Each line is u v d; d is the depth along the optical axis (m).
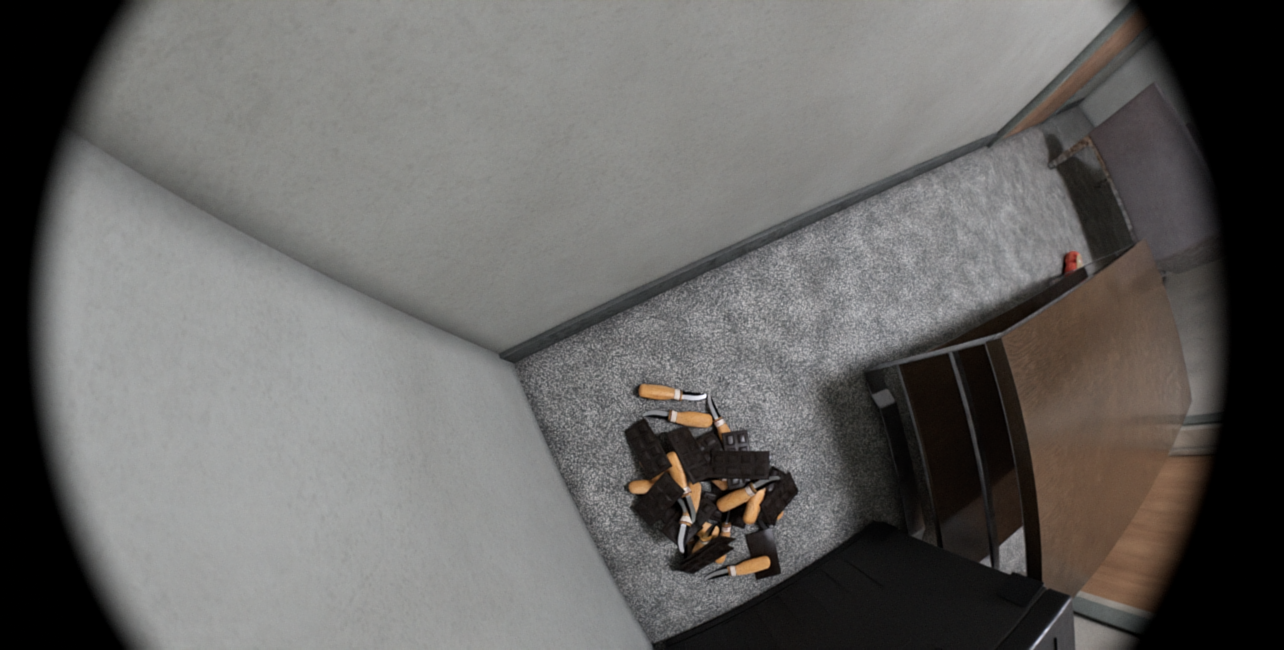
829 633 0.461
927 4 0.254
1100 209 0.965
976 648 0.244
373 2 0.122
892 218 0.940
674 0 0.205
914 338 0.845
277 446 0.166
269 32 0.099
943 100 0.520
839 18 0.261
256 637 0.084
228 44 0.087
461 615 0.247
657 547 0.746
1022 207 0.955
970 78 0.460
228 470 0.122
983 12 0.273
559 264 0.532
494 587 0.321
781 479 0.755
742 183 0.548
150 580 0.050
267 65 0.112
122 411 0.069
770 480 0.686
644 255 0.652
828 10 0.248
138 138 0.079
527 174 0.325
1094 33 0.353
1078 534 0.297
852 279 0.893
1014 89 0.587
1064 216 0.948
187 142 0.107
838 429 0.797
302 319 0.238
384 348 0.354
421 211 0.295
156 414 0.088
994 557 0.409
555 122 0.280
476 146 0.263
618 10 0.200
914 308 0.866
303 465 0.182
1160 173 0.429
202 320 0.136
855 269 0.900
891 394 0.810
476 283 0.465
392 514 0.246
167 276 0.113
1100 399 0.355
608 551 0.746
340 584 0.158
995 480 0.584
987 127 0.831
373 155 0.214
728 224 0.694
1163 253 0.479
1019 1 0.249
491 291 0.506
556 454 0.807
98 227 0.065
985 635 0.252
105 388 0.062
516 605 0.336
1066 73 0.547
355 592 0.165
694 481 0.701
